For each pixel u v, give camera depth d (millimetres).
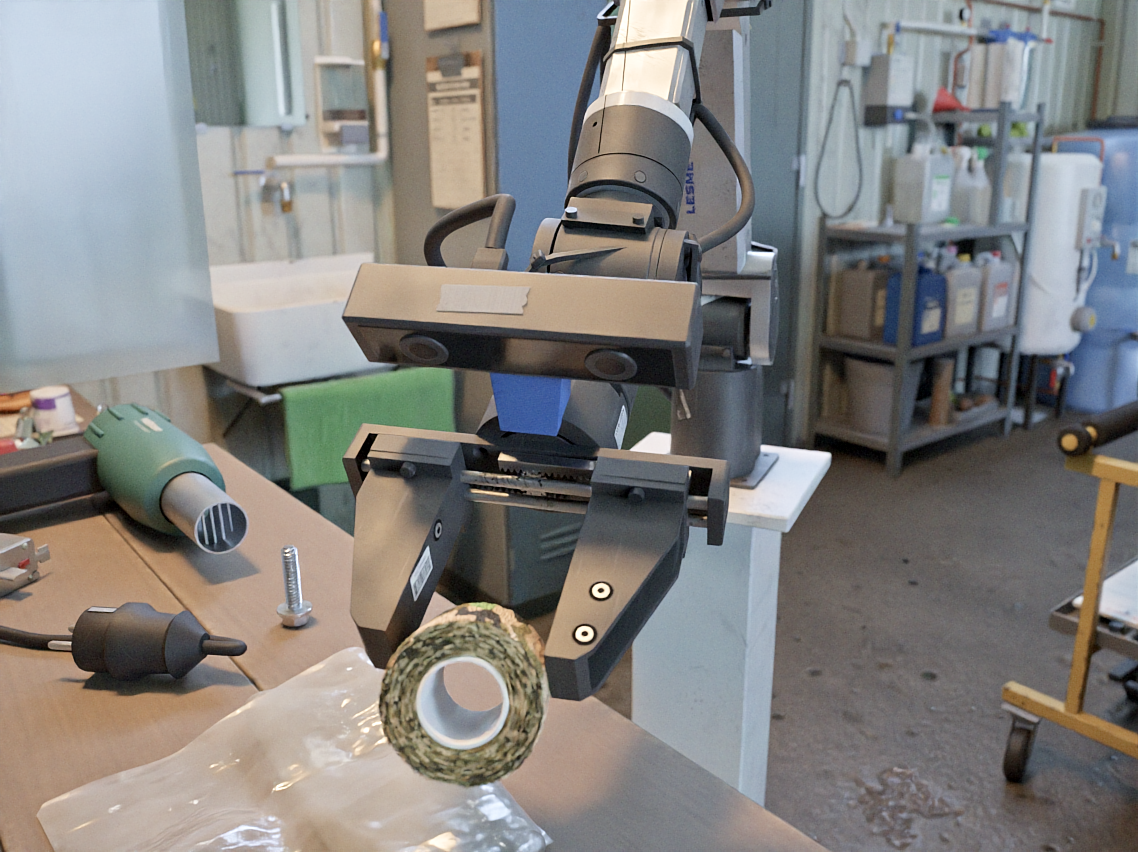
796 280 3529
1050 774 1847
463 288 344
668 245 455
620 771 457
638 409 2516
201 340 2127
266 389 2392
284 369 1991
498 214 371
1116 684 2149
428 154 2313
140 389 2201
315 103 2307
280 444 2442
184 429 2284
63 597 634
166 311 2200
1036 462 3633
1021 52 3537
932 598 2573
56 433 1425
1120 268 4046
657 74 509
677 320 324
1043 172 3732
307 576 665
